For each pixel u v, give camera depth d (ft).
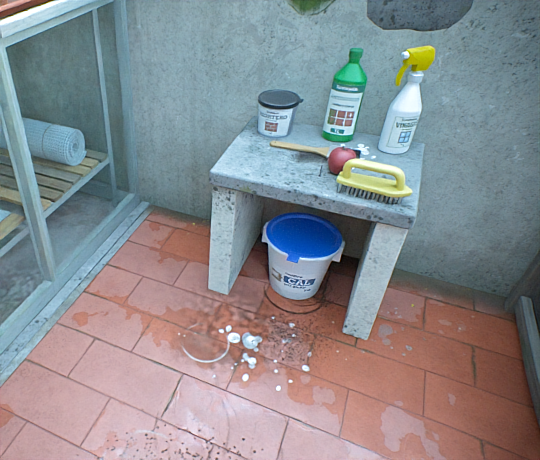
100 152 5.762
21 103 6.377
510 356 4.295
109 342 4.514
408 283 5.027
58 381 4.194
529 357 4.054
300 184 3.853
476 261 4.771
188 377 4.183
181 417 3.887
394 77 4.165
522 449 3.675
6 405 4.026
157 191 6.150
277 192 3.886
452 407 3.909
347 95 4.121
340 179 3.677
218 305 4.851
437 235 4.798
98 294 5.023
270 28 4.395
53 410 3.974
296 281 4.678
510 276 4.705
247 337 4.508
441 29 3.827
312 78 4.480
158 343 4.486
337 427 3.789
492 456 3.622
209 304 4.865
